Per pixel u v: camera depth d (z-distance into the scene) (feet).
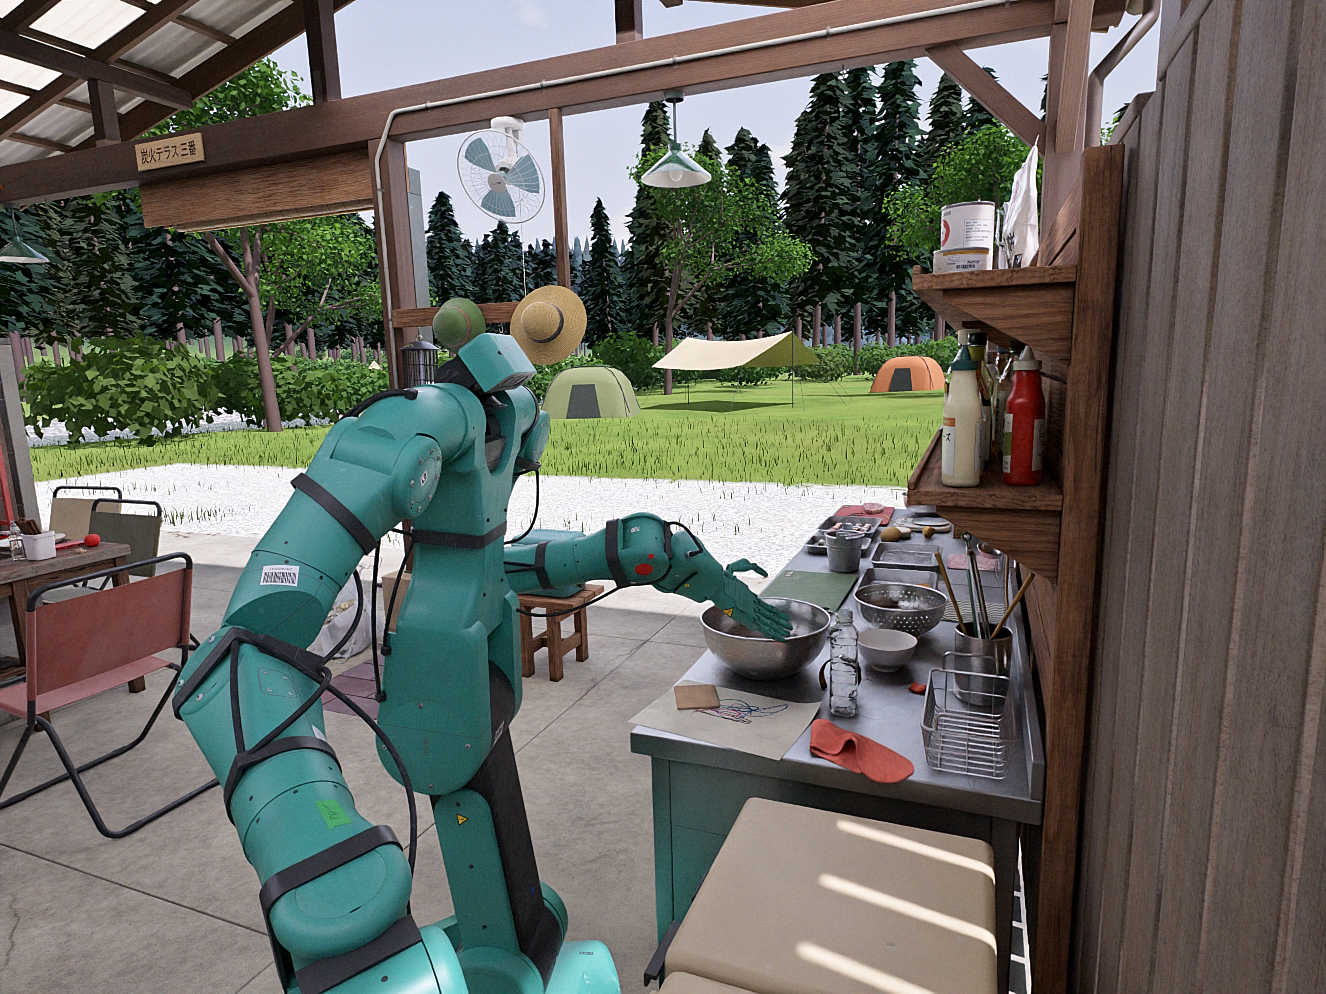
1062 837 3.613
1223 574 1.743
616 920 6.807
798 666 4.908
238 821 1.875
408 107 11.761
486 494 3.422
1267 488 1.500
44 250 155.336
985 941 2.900
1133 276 2.941
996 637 4.807
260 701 2.104
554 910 4.155
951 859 3.372
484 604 3.562
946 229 3.761
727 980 2.787
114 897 7.289
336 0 14.277
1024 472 3.585
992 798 3.704
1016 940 6.448
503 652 3.901
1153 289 2.584
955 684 4.752
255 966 6.392
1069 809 3.579
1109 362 3.217
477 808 3.626
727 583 4.442
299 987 1.453
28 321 154.688
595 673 12.276
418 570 3.495
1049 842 3.639
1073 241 3.562
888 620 5.525
